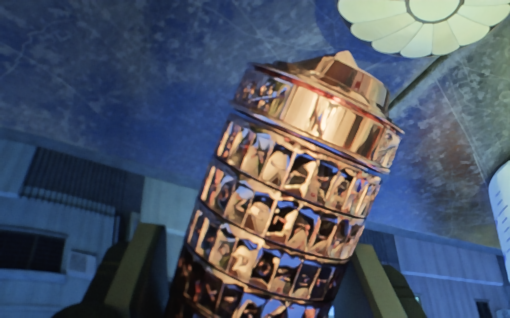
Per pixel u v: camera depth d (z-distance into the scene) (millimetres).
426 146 213
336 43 151
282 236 84
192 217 88
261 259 83
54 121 130
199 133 165
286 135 87
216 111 159
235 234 82
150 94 140
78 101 127
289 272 86
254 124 84
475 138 217
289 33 141
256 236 83
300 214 86
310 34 144
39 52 107
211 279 82
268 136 83
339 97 85
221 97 154
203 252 83
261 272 83
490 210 282
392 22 117
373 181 97
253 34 137
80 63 116
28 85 115
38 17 99
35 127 128
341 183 90
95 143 147
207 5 121
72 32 107
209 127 164
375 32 121
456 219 281
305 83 83
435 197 253
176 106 149
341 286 113
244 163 83
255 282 83
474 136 216
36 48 106
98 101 132
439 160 225
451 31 124
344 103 87
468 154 227
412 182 235
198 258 83
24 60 108
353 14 115
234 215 82
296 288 88
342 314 110
